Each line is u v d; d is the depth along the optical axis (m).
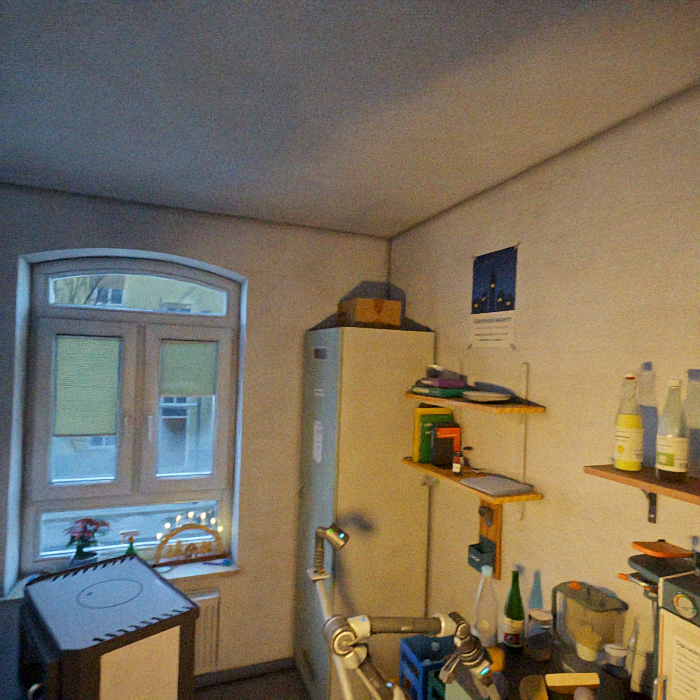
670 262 1.347
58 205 2.349
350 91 1.385
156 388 2.716
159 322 2.739
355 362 2.298
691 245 1.295
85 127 1.668
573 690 1.344
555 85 1.319
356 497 2.305
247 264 2.696
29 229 2.305
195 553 2.749
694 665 0.951
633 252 1.454
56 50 1.244
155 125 1.635
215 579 2.643
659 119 1.392
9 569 2.327
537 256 1.828
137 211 2.482
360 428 2.310
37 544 2.529
